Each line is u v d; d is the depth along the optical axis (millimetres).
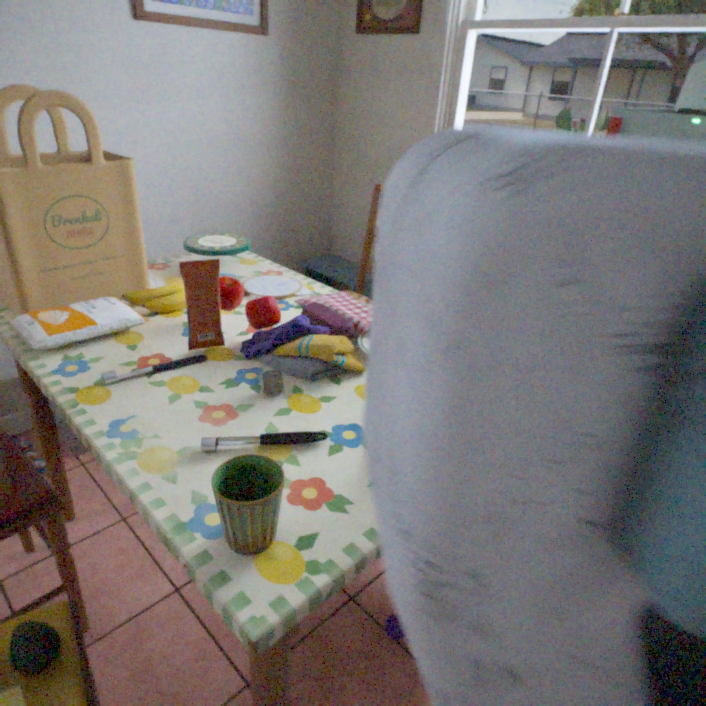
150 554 1531
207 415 893
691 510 88
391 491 123
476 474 102
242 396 952
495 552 112
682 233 84
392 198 135
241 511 595
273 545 658
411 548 115
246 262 1609
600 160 83
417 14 2008
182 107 1963
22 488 1102
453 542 109
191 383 980
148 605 1385
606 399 97
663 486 95
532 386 94
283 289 1401
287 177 2420
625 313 90
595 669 132
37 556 1499
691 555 89
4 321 1157
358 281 2074
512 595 118
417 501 109
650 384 96
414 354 102
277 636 572
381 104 2275
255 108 2175
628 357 93
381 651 1313
